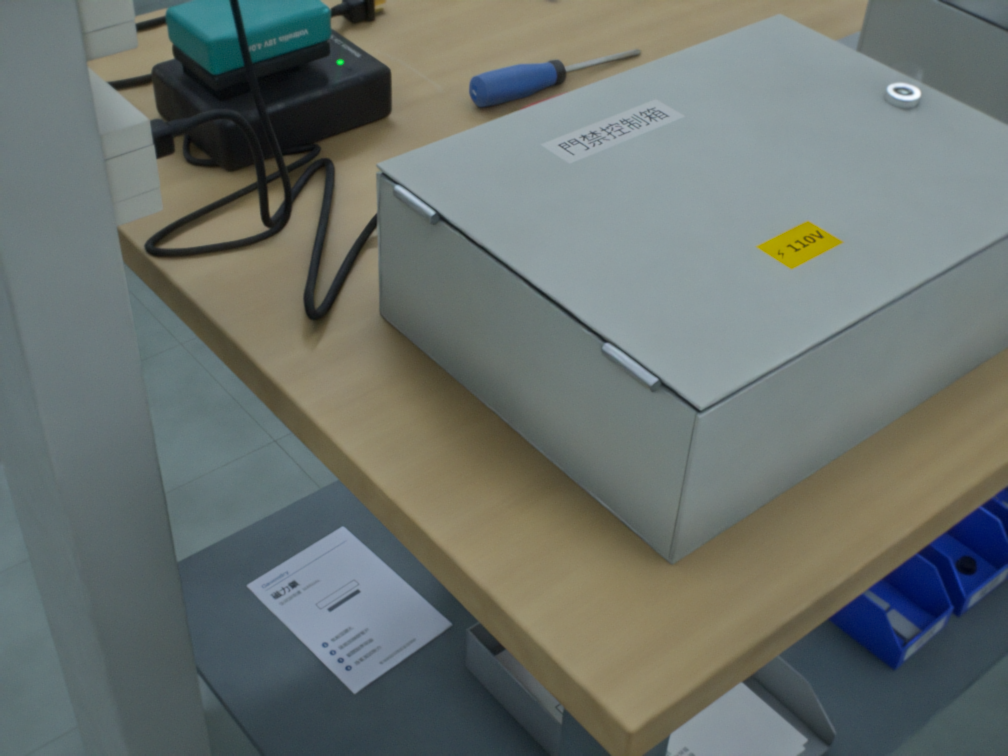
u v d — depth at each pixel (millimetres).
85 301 881
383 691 1500
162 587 1086
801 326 760
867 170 894
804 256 813
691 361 732
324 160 1097
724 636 748
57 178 818
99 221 855
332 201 1065
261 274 987
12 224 815
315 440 879
